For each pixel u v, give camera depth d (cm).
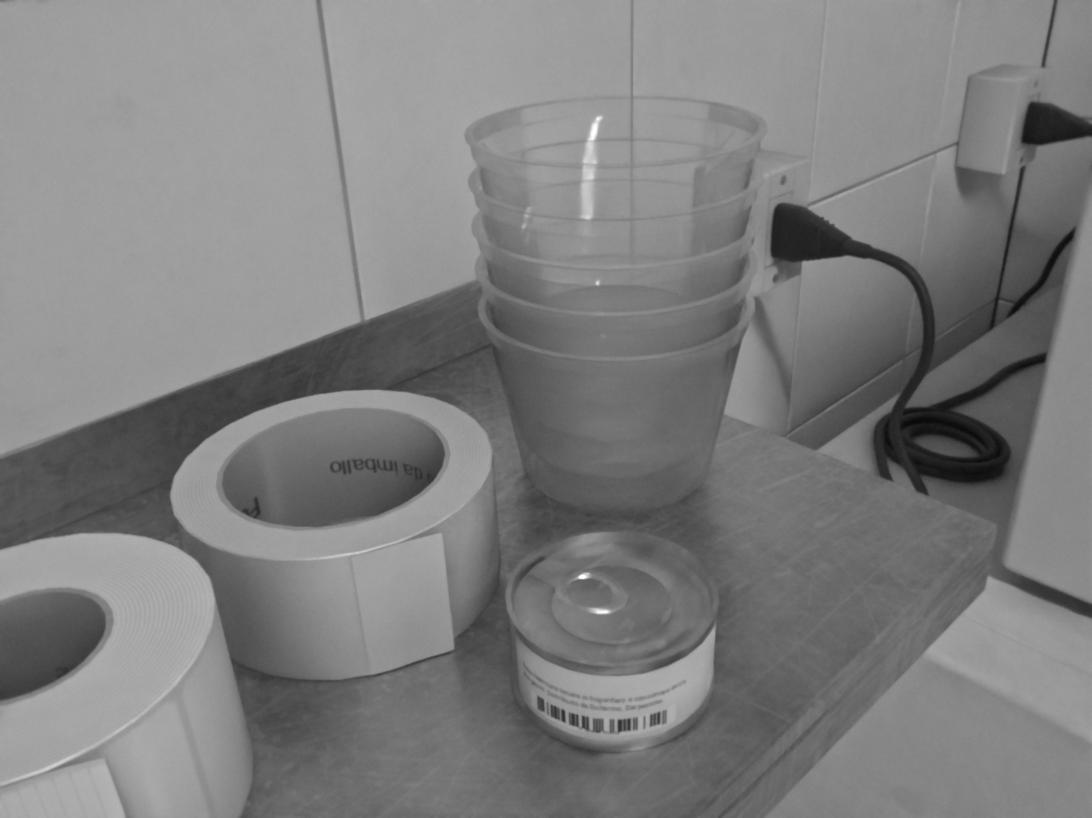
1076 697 50.4
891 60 76.1
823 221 61.6
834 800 63.6
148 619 26.4
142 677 24.4
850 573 36.3
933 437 73.4
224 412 44.5
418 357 51.6
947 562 36.7
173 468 43.6
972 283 101.8
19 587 27.8
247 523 31.9
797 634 33.6
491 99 50.0
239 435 37.0
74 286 38.5
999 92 84.4
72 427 40.3
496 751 29.6
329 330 47.6
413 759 29.5
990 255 102.8
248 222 42.8
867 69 74.1
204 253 41.9
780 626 34.0
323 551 30.4
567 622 30.0
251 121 41.4
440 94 47.7
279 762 29.6
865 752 60.0
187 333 42.5
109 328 40.0
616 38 54.7
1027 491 54.2
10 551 29.3
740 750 29.3
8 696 28.1
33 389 38.7
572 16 51.9
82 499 41.1
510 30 49.4
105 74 36.8
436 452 37.1
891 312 90.6
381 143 46.3
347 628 31.5
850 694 33.0
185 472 34.8
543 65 51.6
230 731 27.2
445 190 49.8
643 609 30.4
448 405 38.4
